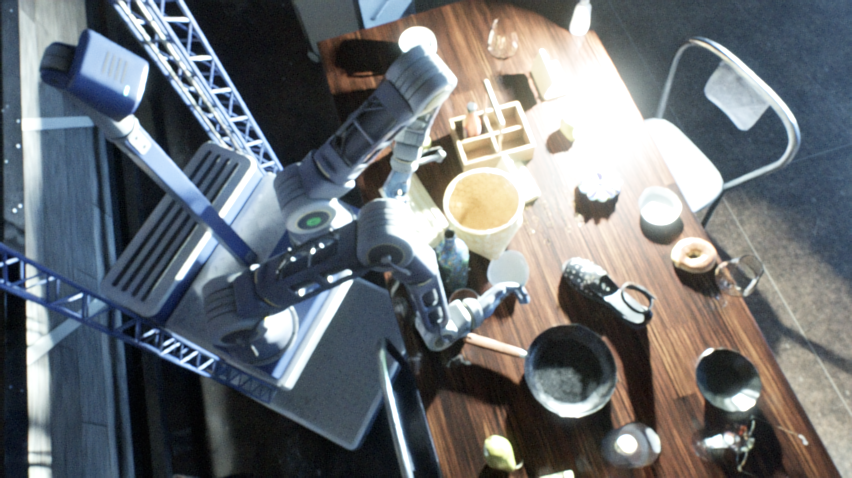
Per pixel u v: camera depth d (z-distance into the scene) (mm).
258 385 2051
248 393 1989
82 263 2329
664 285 1537
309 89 3006
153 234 1377
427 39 1873
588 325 1508
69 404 1986
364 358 2249
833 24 2949
